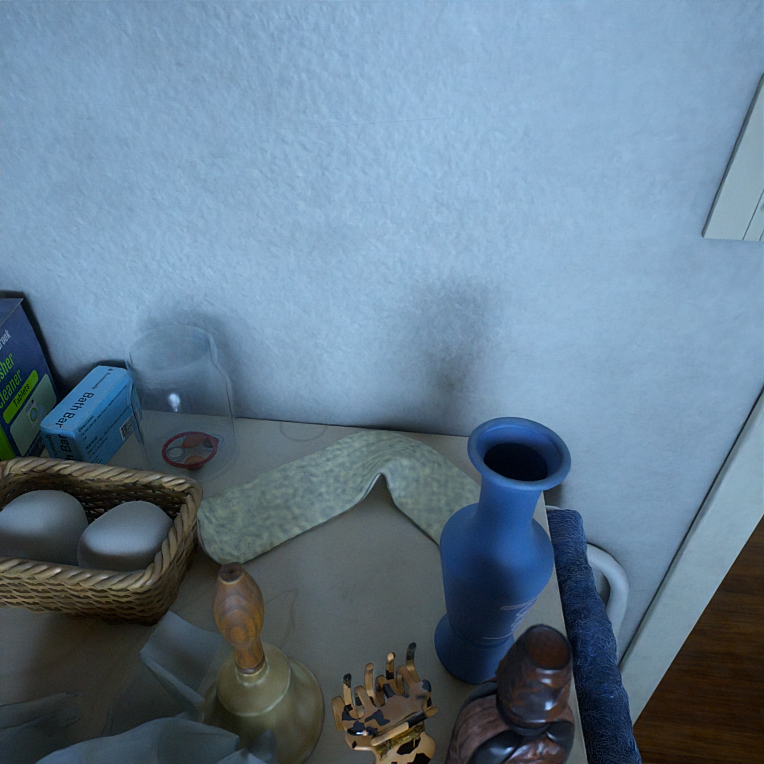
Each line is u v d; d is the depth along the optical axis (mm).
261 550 493
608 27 394
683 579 702
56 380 624
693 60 401
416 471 556
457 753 276
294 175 471
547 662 226
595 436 603
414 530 519
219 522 510
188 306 554
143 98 448
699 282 494
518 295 516
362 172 465
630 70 408
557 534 576
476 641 385
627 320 521
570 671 231
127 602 420
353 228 493
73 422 522
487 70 415
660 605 736
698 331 521
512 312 527
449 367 568
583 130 433
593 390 569
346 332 555
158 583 416
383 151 454
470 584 340
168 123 457
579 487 648
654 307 511
